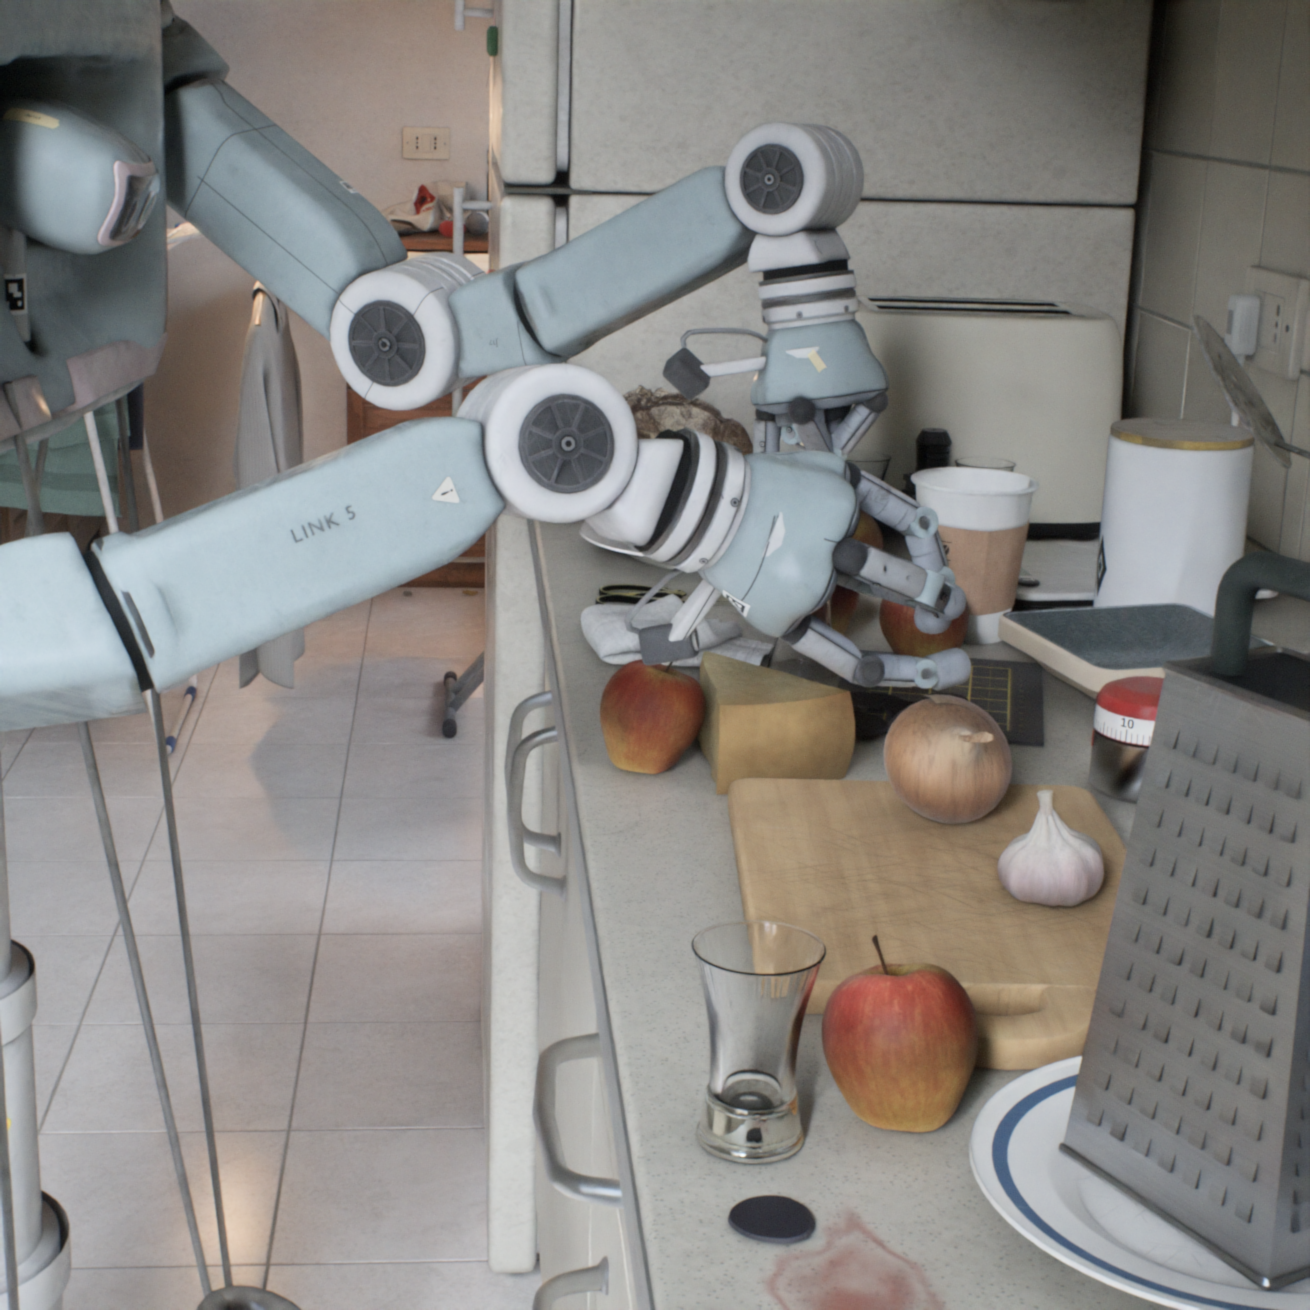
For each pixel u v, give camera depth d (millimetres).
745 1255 741
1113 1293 725
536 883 1649
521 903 2164
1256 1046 707
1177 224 2002
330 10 5286
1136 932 754
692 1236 752
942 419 1819
